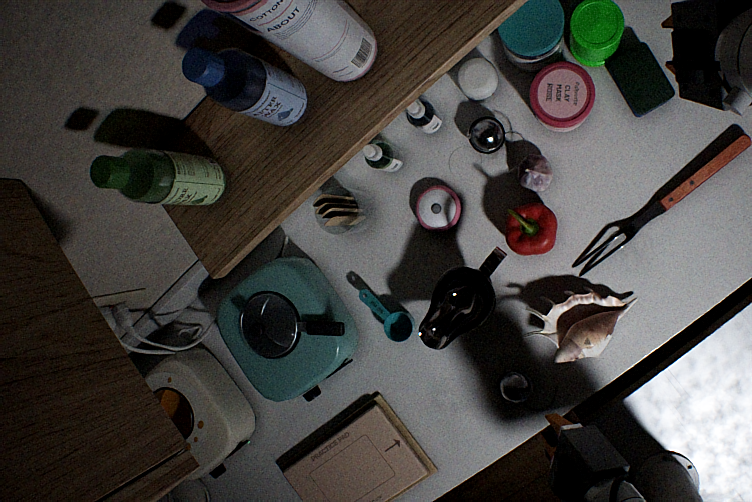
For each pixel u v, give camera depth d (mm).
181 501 1154
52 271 448
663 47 828
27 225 456
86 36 402
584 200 883
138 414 427
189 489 1145
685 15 477
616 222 871
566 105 800
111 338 456
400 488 983
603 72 858
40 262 443
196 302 1103
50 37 379
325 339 920
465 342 956
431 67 509
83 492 345
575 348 838
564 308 871
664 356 1461
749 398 1005
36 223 466
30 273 426
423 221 940
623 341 882
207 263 592
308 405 1050
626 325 879
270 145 561
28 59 381
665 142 840
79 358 415
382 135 969
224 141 575
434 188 930
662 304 860
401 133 959
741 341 1003
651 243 858
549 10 762
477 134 878
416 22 509
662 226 851
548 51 789
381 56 521
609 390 1509
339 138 540
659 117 839
